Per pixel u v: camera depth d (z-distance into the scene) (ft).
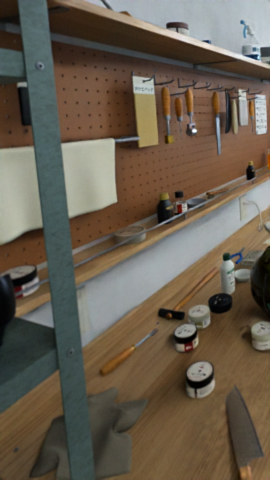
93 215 2.749
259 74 5.515
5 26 2.160
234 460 1.924
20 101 2.077
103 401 2.238
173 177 3.728
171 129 3.684
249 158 5.652
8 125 2.141
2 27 2.144
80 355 1.372
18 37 2.190
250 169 5.331
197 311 3.156
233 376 2.539
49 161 1.238
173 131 3.717
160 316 3.329
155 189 3.451
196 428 2.128
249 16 5.761
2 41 2.102
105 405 2.229
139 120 3.028
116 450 1.964
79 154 2.360
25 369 1.182
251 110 5.338
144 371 2.618
